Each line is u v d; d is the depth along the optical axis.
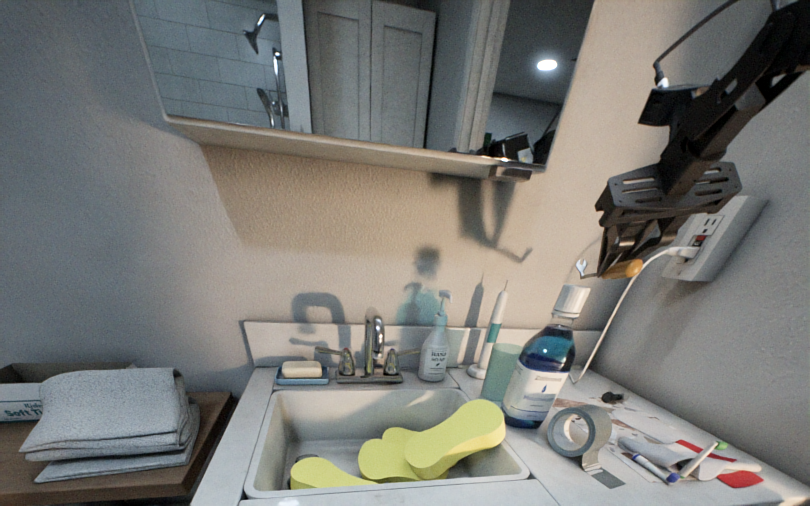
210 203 0.483
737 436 0.518
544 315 0.705
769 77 0.239
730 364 0.521
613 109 0.486
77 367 0.587
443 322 0.585
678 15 0.431
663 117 0.317
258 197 0.487
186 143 0.436
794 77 0.248
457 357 0.721
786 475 0.459
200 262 0.532
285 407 0.594
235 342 0.632
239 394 0.713
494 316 0.614
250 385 0.583
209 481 0.364
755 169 0.475
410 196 0.518
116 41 0.371
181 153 0.442
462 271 0.612
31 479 0.429
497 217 0.559
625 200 0.329
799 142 0.430
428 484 0.388
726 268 0.517
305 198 0.498
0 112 0.392
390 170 0.492
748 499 0.406
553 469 0.431
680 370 0.596
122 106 0.405
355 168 0.483
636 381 0.684
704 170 0.306
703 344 0.556
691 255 0.519
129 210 0.473
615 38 0.436
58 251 0.492
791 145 0.437
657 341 0.634
